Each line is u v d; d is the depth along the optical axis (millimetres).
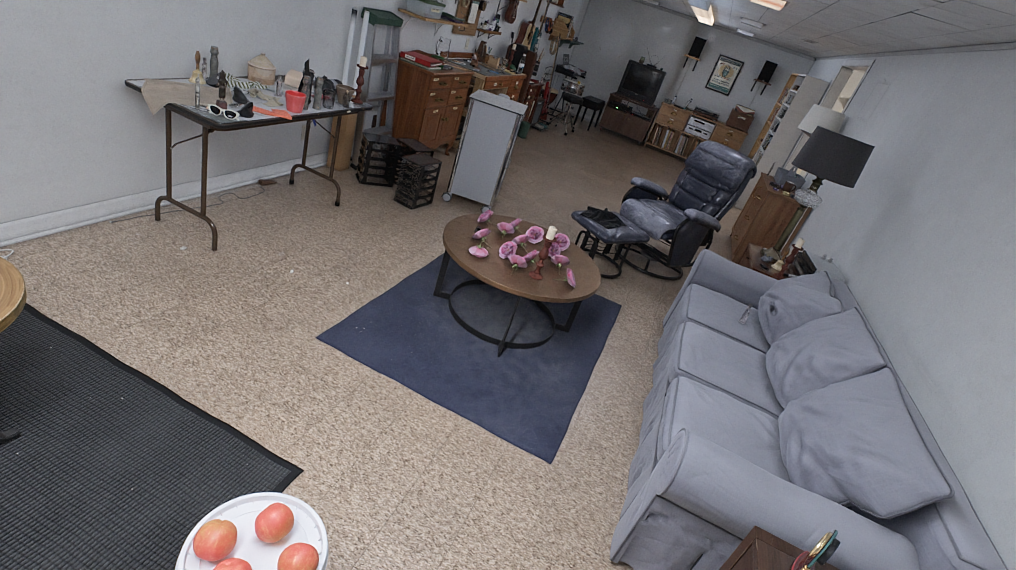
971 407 1855
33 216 2434
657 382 2663
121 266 2471
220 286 2560
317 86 2926
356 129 4227
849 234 3683
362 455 1965
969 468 1742
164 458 1719
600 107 9098
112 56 2454
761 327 2915
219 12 2856
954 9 2430
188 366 2081
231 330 2324
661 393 2465
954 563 1398
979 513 1626
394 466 1966
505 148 4098
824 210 4468
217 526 1109
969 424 1829
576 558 1862
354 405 2164
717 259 3293
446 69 4685
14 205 2345
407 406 2247
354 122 4139
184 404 1918
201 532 1098
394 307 2833
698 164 4371
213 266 2679
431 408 2279
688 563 1757
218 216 3104
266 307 2528
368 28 3931
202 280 2559
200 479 1694
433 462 2035
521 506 1982
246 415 1964
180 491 1642
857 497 1626
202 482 1688
